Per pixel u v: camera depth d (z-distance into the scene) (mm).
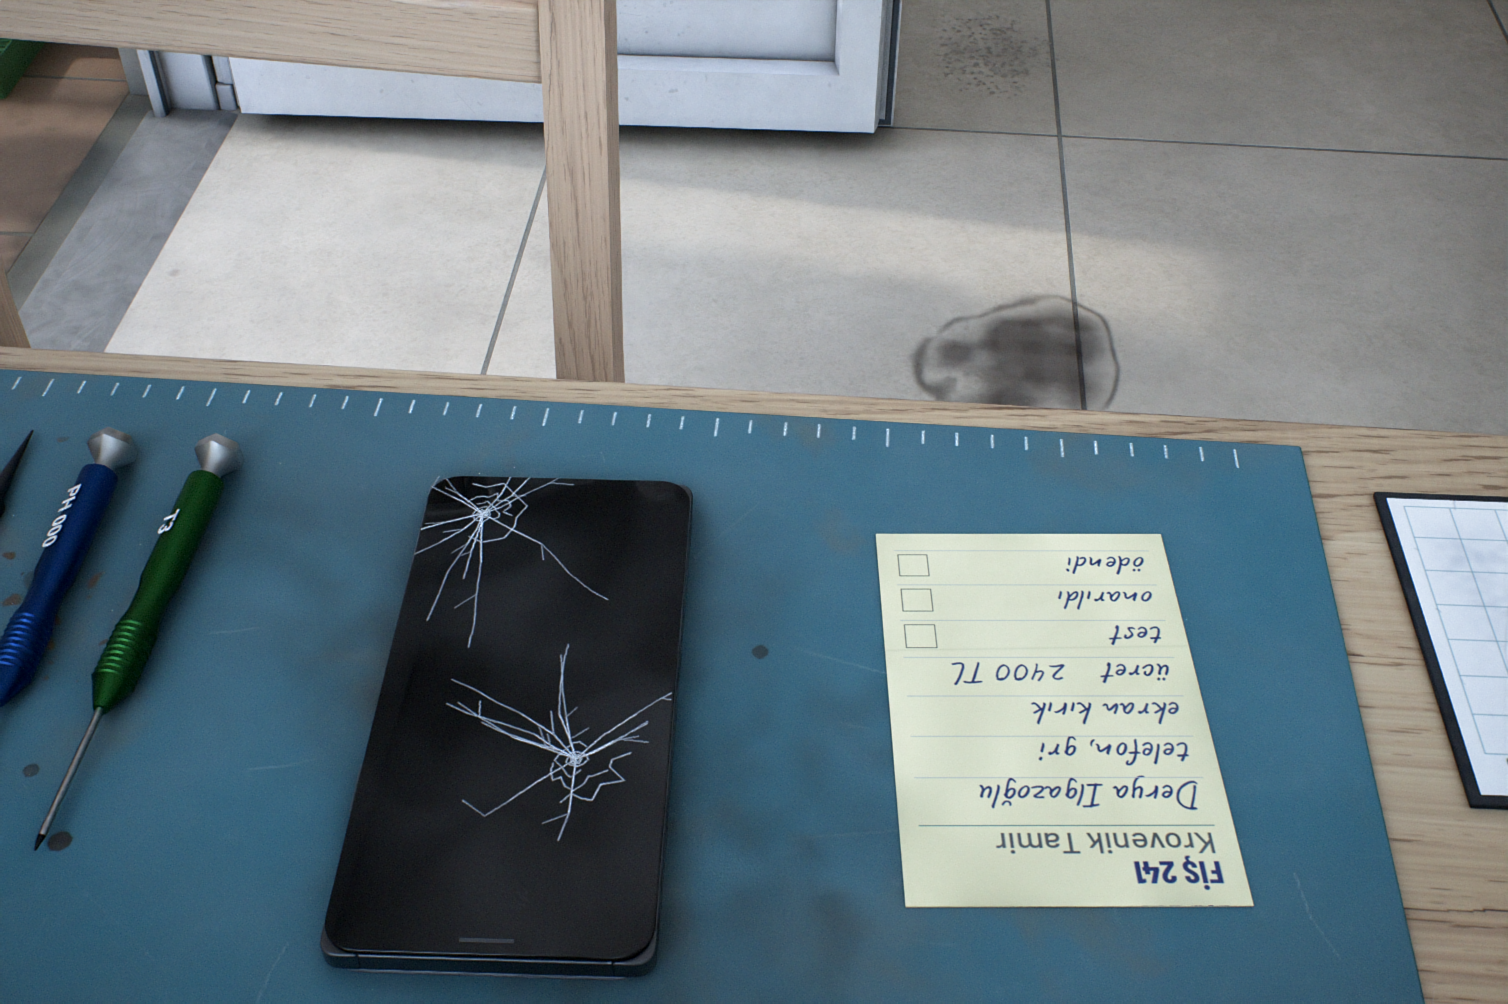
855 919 381
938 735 418
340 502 477
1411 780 413
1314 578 459
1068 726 421
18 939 375
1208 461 492
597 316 948
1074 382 1685
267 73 1941
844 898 385
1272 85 2105
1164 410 1655
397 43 876
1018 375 1692
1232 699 428
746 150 1985
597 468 488
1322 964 374
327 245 1841
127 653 423
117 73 2101
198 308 1759
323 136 2000
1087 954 375
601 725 409
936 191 1927
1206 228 1879
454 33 866
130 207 1883
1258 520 475
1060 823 400
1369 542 472
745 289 1791
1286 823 401
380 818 389
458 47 872
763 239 1856
